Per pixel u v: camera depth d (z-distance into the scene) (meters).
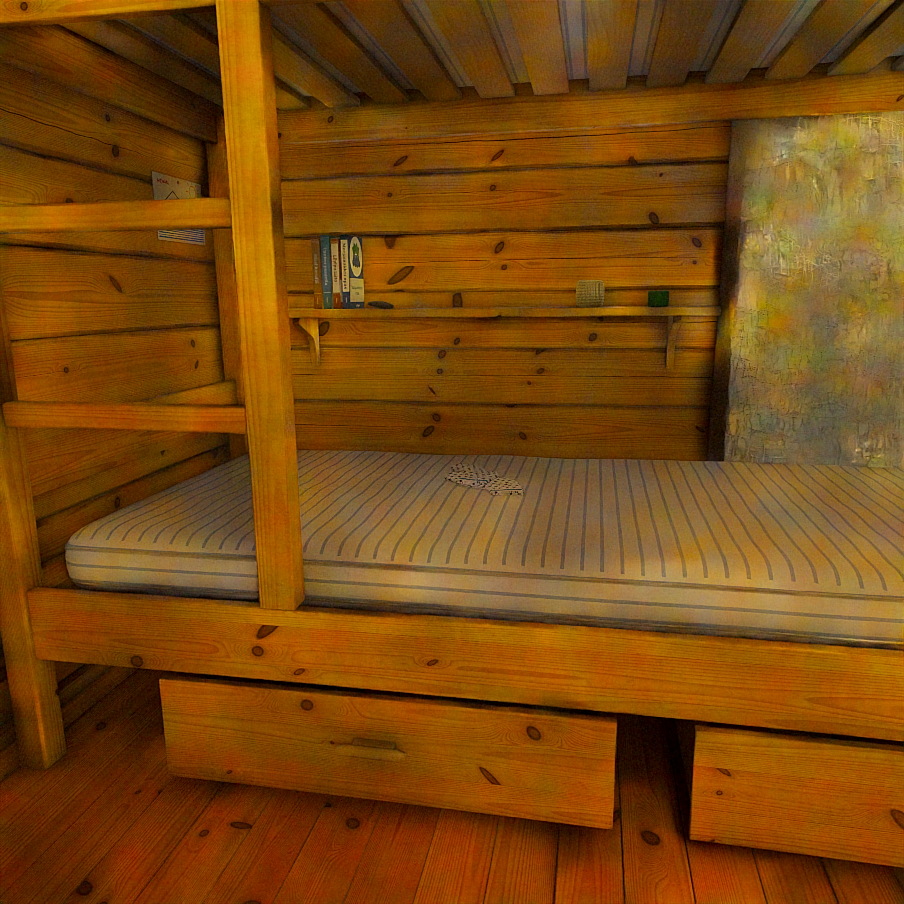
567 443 2.161
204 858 1.088
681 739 1.270
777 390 1.786
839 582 1.044
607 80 1.581
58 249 1.423
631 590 1.088
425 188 2.082
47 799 1.221
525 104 1.699
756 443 1.822
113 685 1.554
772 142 1.677
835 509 1.350
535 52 1.394
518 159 2.019
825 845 1.047
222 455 2.005
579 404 2.137
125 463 1.505
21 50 1.209
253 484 1.103
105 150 1.498
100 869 1.070
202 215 1.035
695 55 1.475
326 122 1.792
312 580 1.186
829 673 1.001
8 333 1.176
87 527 1.296
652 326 2.046
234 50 0.972
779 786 1.041
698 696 1.043
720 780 1.056
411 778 1.153
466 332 2.148
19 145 1.286
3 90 1.242
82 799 1.219
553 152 1.998
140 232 1.619
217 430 1.102
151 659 1.209
